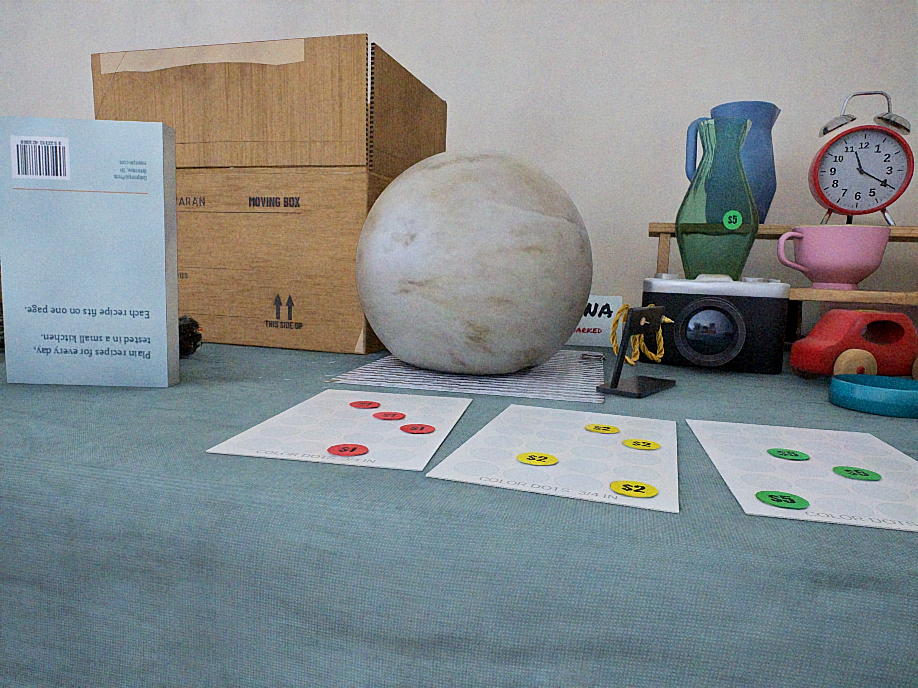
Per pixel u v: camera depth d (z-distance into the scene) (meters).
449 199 0.451
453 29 0.978
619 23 0.918
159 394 0.402
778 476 0.277
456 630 0.218
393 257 0.461
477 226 0.443
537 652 0.211
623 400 0.433
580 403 0.419
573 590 0.208
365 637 0.228
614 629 0.204
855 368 0.494
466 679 0.219
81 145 0.403
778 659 0.192
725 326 0.547
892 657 0.185
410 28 0.994
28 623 0.266
